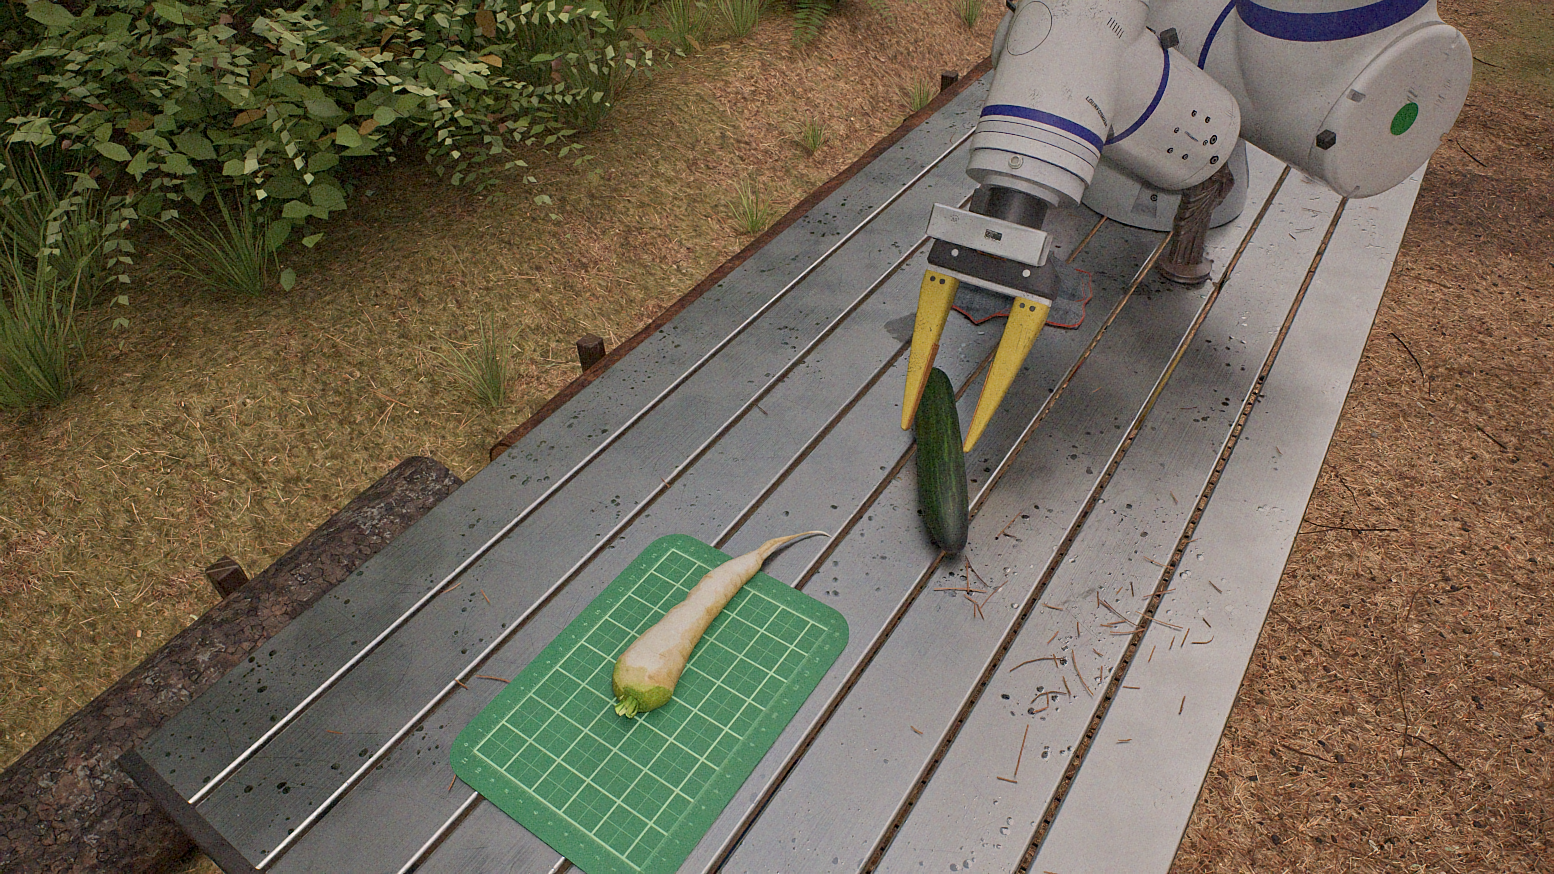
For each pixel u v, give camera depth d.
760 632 0.681
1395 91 0.790
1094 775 0.594
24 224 1.780
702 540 0.751
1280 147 0.867
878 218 1.110
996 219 0.714
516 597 0.715
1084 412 0.848
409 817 0.588
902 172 1.192
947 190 1.154
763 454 0.821
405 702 0.650
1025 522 0.753
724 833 0.575
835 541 0.752
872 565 0.727
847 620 0.690
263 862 0.568
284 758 0.620
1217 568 0.712
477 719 0.635
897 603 0.699
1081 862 0.554
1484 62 3.258
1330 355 0.896
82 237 1.816
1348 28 0.754
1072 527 0.750
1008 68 0.739
